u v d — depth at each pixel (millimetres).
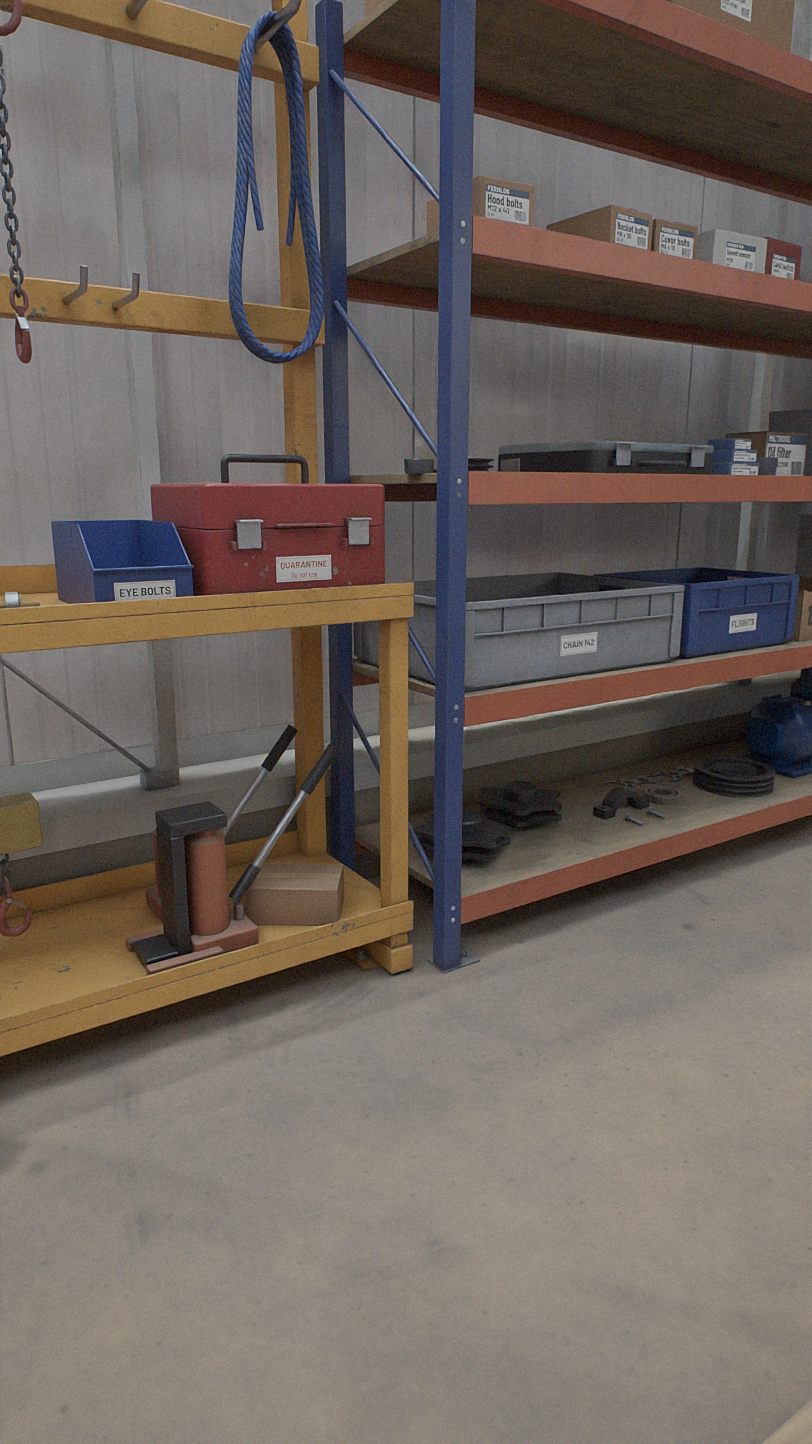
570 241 1589
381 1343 1012
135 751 2028
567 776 2523
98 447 1857
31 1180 1251
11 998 1459
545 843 2046
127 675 1988
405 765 1691
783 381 2972
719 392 2819
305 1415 934
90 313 1513
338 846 2095
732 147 2226
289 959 1626
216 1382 968
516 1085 1451
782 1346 1009
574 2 1495
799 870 2272
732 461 2025
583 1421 928
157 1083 1456
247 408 2011
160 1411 938
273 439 2059
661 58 1767
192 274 1888
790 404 3016
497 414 2380
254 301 1970
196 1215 1191
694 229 1795
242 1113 1386
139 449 1786
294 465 1819
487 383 2343
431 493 2036
